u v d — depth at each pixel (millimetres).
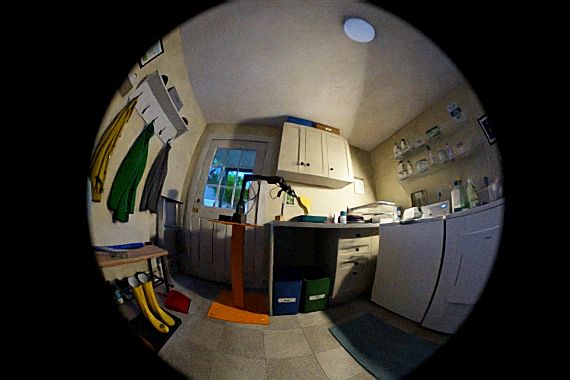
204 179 1379
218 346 244
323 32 328
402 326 313
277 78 944
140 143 329
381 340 282
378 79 714
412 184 1232
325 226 983
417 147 992
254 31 291
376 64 531
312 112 1476
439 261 343
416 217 760
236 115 1483
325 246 1251
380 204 1208
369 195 1953
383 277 818
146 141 392
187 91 703
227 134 1562
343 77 847
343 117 1483
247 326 551
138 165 364
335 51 536
